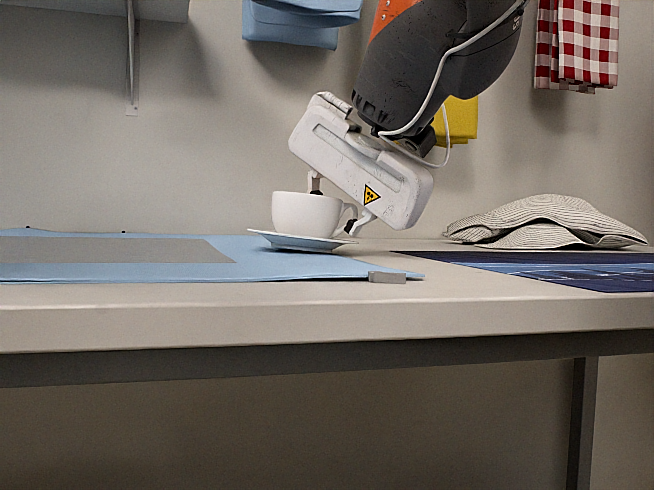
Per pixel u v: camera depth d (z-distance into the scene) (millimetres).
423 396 1279
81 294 348
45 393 1056
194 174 1108
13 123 1012
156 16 1045
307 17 1007
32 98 1018
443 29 558
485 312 386
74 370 348
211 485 1156
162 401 1118
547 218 1063
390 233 1231
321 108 700
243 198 1137
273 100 1142
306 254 686
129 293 359
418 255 748
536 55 1222
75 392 1071
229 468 1164
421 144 730
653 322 429
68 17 1026
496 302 388
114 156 1064
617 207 1398
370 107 633
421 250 865
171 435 1127
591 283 480
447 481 1311
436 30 561
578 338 452
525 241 971
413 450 1281
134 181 1077
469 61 553
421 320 373
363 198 684
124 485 1107
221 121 1115
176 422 1128
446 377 1293
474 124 1093
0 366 336
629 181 1403
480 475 1336
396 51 591
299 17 1002
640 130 1403
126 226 1078
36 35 1013
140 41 1064
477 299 385
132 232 1082
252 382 1167
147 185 1084
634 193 1410
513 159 1305
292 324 349
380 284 441
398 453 1271
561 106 1333
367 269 484
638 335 470
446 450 1305
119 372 355
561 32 1145
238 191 1134
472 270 574
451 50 547
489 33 534
